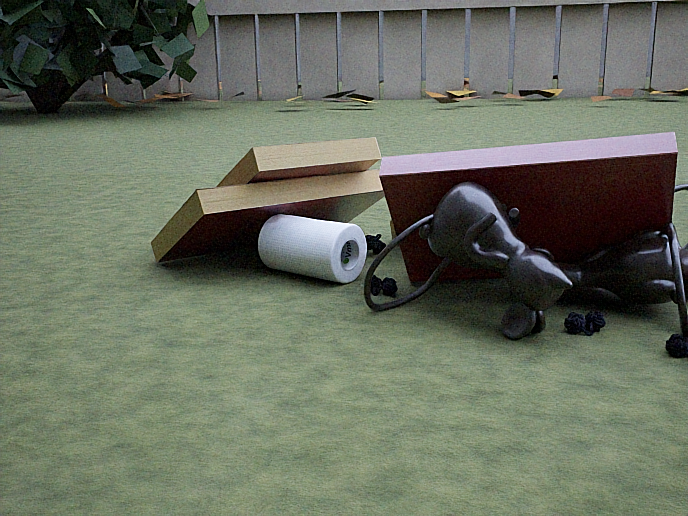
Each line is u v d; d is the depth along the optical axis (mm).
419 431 356
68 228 792
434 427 359
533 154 486
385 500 302
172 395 399
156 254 645
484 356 441
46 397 400
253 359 443
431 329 486
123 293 572
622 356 438
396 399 389
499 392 395
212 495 308
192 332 489
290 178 612
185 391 403
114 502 305
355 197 648
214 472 325
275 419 370
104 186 1043
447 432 355
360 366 431
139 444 349
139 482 318
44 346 470
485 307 525
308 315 516
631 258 487
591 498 301
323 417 371
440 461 330
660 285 479
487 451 337
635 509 294
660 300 487
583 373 416
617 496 303
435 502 300
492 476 318
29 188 1037
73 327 502
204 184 1046
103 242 730
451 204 481
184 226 591
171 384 412
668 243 485
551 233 525
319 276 584
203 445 347
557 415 369
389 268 624
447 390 398
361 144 622
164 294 567
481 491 307
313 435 354
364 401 387
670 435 349
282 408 382
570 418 366
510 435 351
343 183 635
